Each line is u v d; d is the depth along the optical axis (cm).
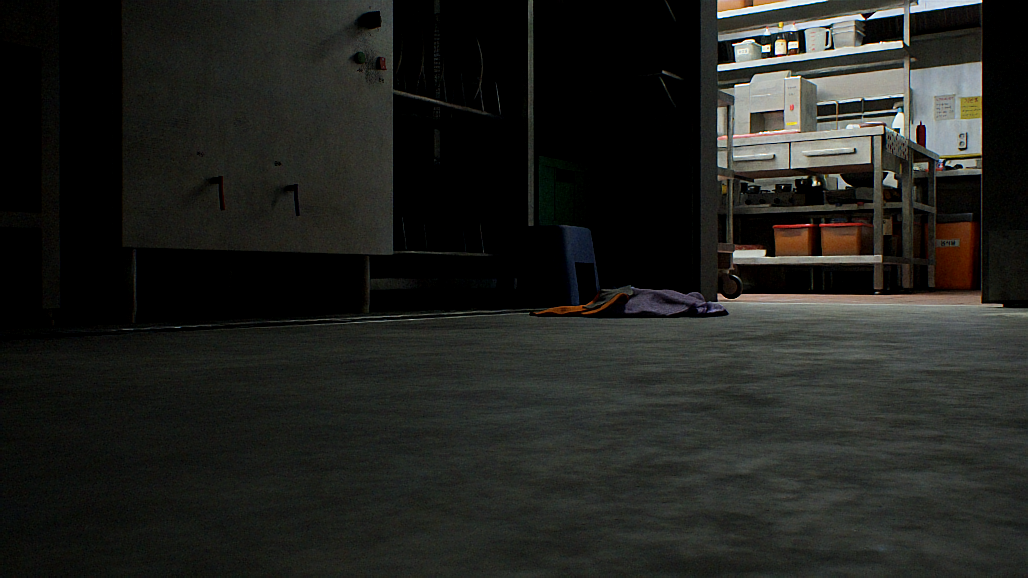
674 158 341.7
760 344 121.7
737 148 533.4
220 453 45.8
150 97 183.0
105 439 49.9
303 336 140.1
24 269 219.9
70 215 187.2
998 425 54.2
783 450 46.4
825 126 813.0
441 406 62.7
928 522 32.7
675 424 54.8
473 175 343.2
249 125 202.6
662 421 55.9
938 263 710.0
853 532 31.4
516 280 323.9
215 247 195.5
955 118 756.6
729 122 396.1
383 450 46.6
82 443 48.7
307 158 216.1
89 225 183.7
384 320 196.1
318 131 218.9
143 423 55.4
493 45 383.1
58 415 58.7
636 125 350.0
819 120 815.7
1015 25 276.5
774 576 26.8
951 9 745.7
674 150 341.7
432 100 297.0
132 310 184.5
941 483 38.9
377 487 38.3
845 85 567.2
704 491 37.5
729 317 207.4
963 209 753.8
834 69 591.3
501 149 383.5
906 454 45.3
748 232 699.1
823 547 29.6
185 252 207.8
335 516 33.6
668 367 90.1
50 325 171.4
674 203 341.9
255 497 36.5
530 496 36.7
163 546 29.8
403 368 89.5
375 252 234.6
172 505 35.3
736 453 45.6
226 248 197.8
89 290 240.6
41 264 170.0
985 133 281.3
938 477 40.1
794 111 543.3
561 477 40.2
